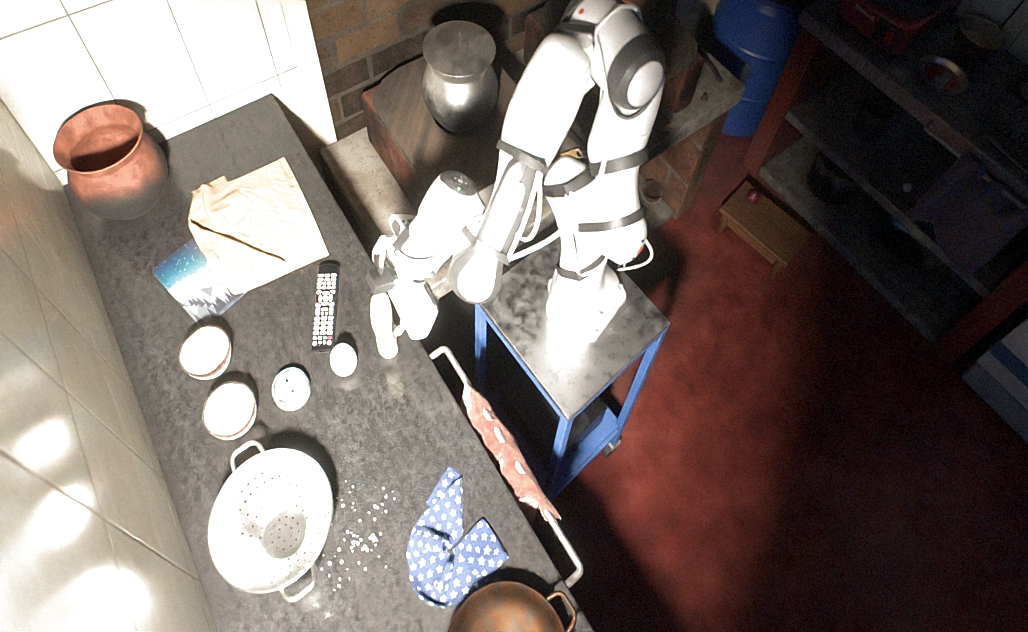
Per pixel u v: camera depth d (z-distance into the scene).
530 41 2.105
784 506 2.123
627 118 1.039
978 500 2.180
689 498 2.115
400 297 1.191
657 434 2.222
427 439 1.248
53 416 0.803
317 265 1.436
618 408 2.262
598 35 0.943
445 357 2.278
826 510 2.126
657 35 1.997
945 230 2.137
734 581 1.991
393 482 1.201
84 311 1.174
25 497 0.638
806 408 2.313
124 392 1.182
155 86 1.494
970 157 1.978
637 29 0.924
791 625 1.937
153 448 1.196
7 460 0.637
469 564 1.131
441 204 1.065
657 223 2.666
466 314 2.271
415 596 1.103
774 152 2.859
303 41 1.681
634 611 1.927
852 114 2.634
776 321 2.497
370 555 1.132
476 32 1.645
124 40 1.386
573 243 1.266
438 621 1.086
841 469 2.203
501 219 1.004
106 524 0.807
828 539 2.077
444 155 1.677
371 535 1.149
